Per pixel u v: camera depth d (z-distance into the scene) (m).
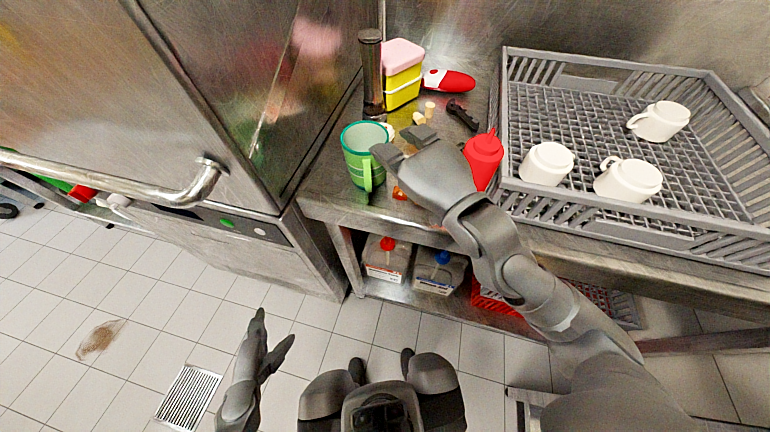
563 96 0.671
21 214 1.497
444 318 1.171
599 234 0.429
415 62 0.586
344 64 0.600
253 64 0.326
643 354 0.785
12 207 1.473
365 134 0.477
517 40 0.739
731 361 0.619
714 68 0.677
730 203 0.474
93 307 1.196
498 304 0.956
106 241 1.396
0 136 0.489
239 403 0.350
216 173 0.355
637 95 0.654
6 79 0.318
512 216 0.450
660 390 0.163
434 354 0.566
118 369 1.055
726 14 0.592
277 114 0.389
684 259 0.419
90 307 1.196
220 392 1.011
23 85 0.320
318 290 0.937
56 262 1.325
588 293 0.969
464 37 0.767
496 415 0.971
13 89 0.334
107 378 1.037
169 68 0.234
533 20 0.692
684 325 0.737
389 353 1.089
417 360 0.541
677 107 0.543
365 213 0.446
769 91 0.658
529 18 0.691
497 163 0.339
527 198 0.404
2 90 0.343
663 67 0.591
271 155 0.402
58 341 1.114
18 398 0.999
